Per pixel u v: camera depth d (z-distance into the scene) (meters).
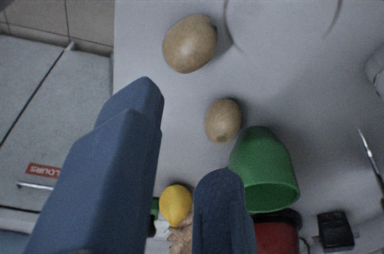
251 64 0.250
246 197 0.319
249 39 0.228
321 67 0.250
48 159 0.780
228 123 0.255
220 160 0.386
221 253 0.111
